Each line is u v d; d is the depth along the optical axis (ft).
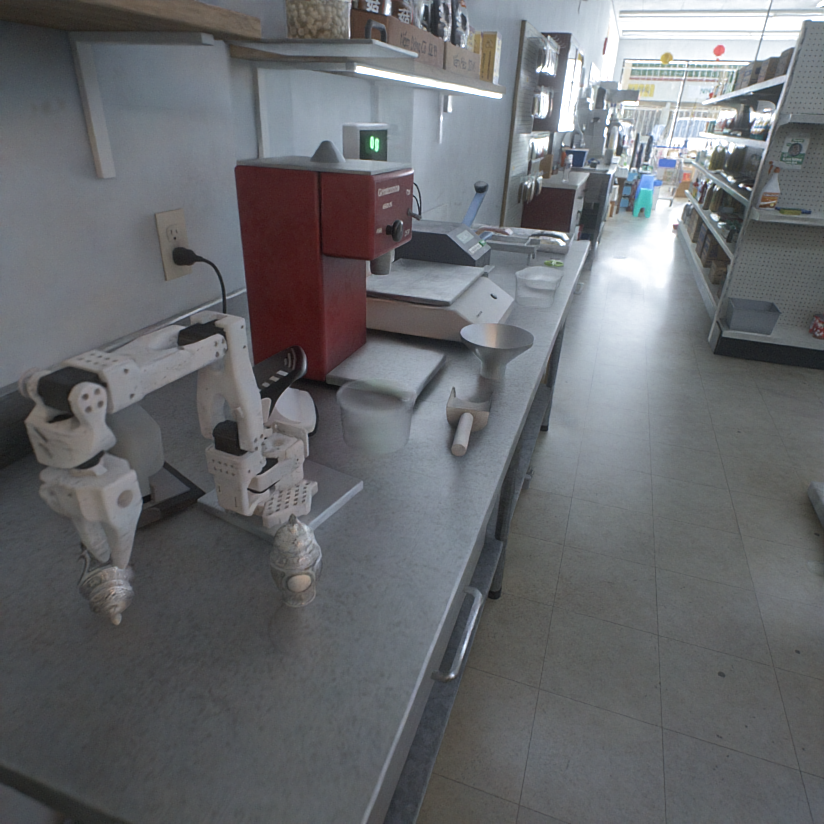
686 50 42.535
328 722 1.533
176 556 2.071
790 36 36.629
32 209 2.490
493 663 5.136
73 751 1.438
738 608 5.841
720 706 4.845
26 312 2.553
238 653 1.715
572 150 19.025
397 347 3.745
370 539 2.195
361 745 1.481
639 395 10.314
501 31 9.547
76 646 1.714
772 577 6.265
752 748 4.529
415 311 4.005
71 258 2.715
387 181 2.896
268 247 3.073
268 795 1.365
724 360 12.028
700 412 9.801
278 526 2.170
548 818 4.016
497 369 3.546
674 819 4.043
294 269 3.080
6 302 2.458
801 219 10.652
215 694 1.593
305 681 1.640
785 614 5.794
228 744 1.470
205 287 3.668
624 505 7.334
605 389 10.487
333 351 3.365
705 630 5.569
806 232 11.538
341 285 3.300
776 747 4.544
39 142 2.463
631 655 5.273
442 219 8.090
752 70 14.957
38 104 2.428
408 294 3.948
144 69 2.907
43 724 1.497
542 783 4.226
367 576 2.020
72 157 2.622
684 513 7.233
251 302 3.264
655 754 4.454
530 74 12.101
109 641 1.735
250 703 1.573
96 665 1.659
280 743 1.477
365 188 2.760
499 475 2.628
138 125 2.937
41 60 2.405
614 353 12.136
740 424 9.463
